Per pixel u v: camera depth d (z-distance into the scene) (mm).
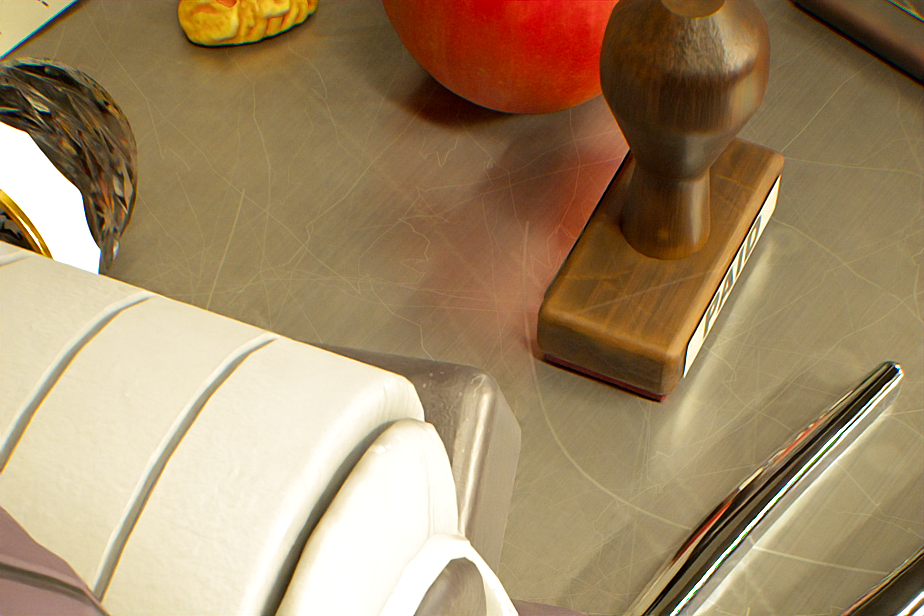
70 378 138
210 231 512
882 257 511
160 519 133
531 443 483
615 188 498
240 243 511
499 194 519
